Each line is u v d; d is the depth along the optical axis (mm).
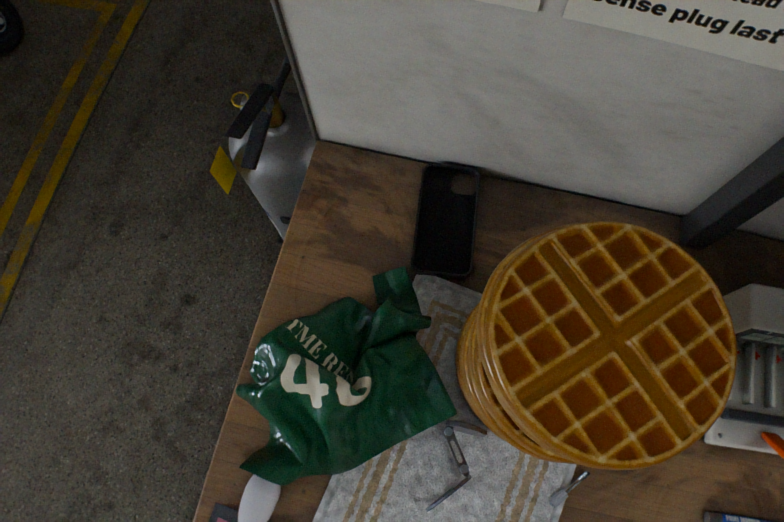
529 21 437
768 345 587
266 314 641
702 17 381
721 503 573
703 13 377
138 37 1859
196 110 1764
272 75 1802
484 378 467
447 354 620
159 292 1579
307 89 611
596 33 430
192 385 1498
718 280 650
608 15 405
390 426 586
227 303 1567
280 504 578
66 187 1684
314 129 693
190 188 1679
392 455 588
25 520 1388
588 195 690
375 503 574
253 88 1787
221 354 1523
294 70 575
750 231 671
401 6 455
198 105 1769
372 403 592
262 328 636
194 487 1417
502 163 664
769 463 584
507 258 405
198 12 1888
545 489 577
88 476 1423
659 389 358
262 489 549
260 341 582
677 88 465
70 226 1644
